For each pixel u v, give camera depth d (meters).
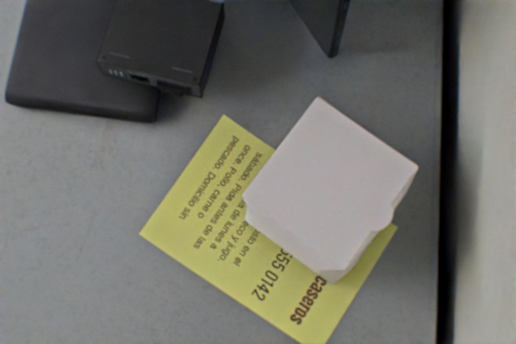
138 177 0.603
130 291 0.583
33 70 0.605
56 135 0.611
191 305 0.580
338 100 0.618
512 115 0.479
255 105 0.617
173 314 0.579
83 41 0.610
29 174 0.604
